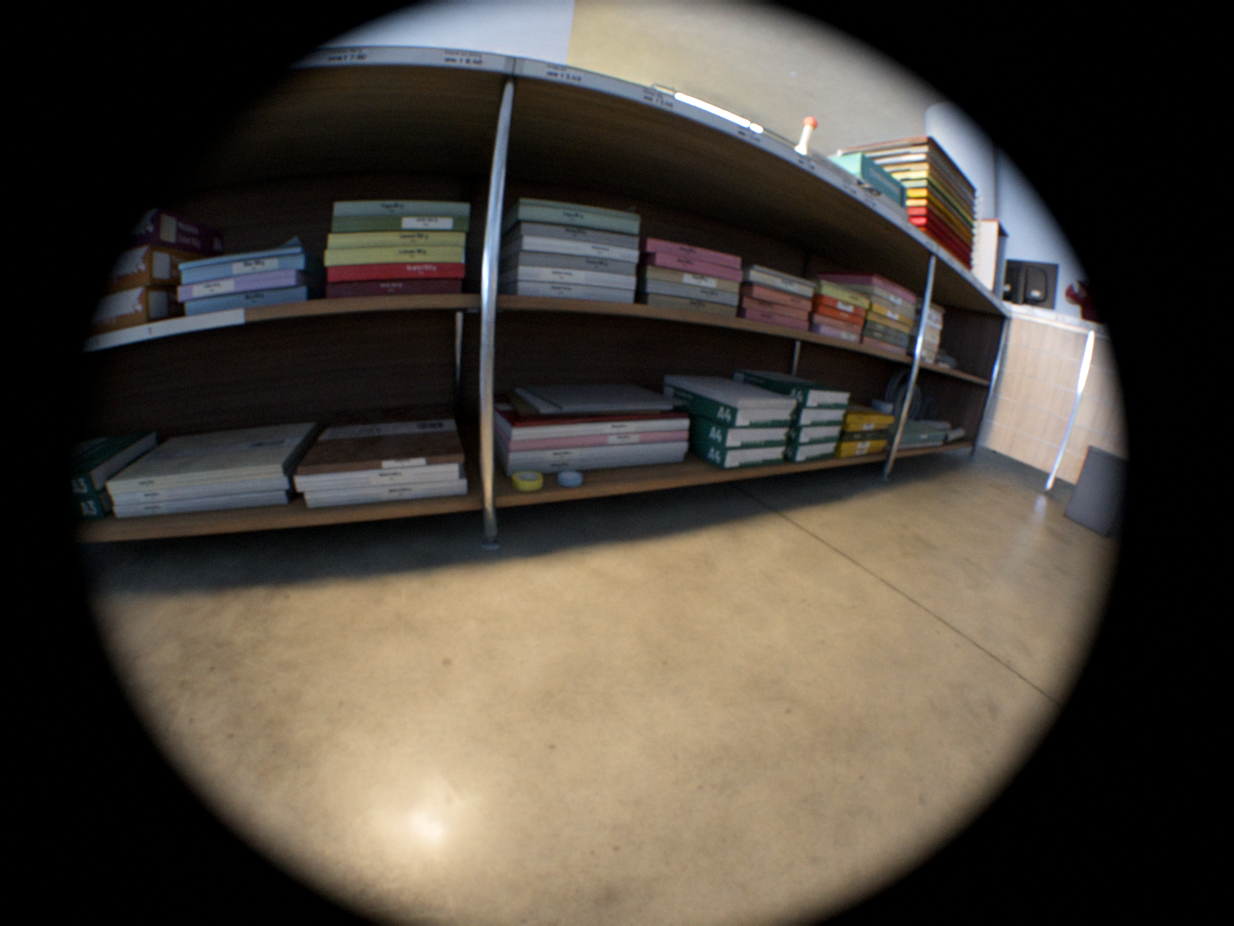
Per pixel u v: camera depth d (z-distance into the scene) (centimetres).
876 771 31.8
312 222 78.3
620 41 285.4
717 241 125.5
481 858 24.2
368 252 48.9
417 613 55.2
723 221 121.8
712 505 98.3
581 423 84.4
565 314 117.8
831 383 177.2
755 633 56.3
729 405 90.5
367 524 76.9
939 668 45.5
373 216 46.9
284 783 26.0
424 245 52.3
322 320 90.8
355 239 47.6
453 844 25.1
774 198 88.3
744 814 29.4
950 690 41.0
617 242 63.8
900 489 118.4
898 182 80.6
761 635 55.8
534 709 42.1
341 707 37.2
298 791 25.7
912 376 110.4
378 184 81.1
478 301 57.9
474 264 101.4
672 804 31.1
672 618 59.4
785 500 103.9
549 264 61.4
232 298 43.0
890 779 30.3
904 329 104.9
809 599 64.1
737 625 58.0
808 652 51.9
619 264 65.8
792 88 326.0
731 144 61.0
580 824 28.8
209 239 49.6
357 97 40.7
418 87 41.5
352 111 45.0
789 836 26.3
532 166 83.4
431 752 34.5
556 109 53.1
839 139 424.9
